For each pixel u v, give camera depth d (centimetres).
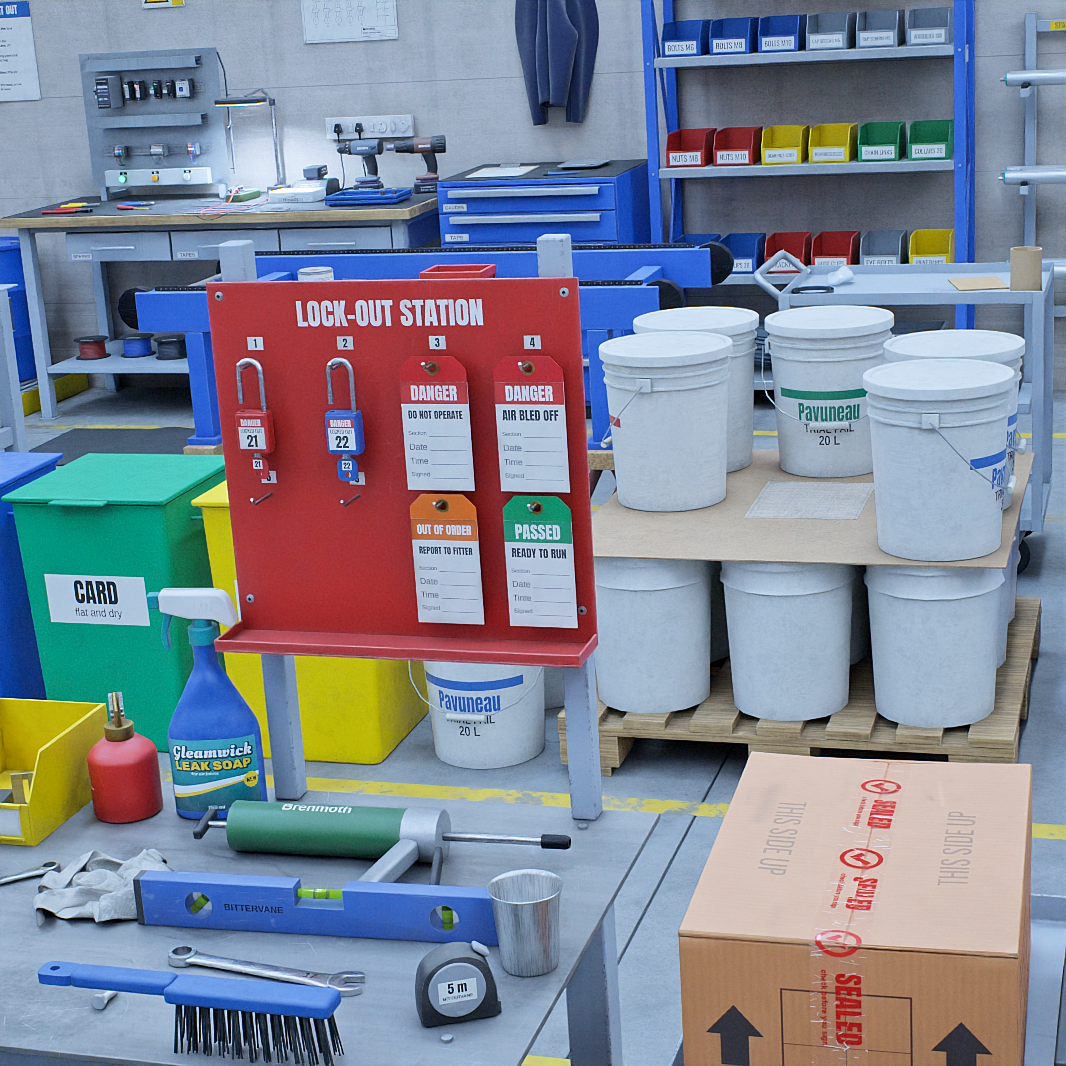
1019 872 180.6
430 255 647.1
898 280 595.4
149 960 200.8
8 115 899.7
